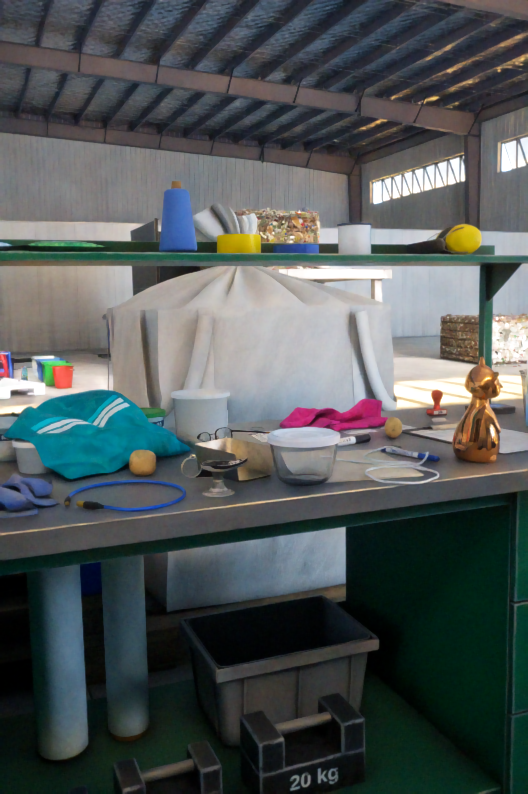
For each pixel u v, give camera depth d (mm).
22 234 18406
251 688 1640
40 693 1590
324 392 2626
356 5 19358
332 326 2600
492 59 23649
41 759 1626
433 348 17544
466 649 1595
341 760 1500
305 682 1690
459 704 1631
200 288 2656
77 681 1607
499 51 22944
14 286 18467
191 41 22821
